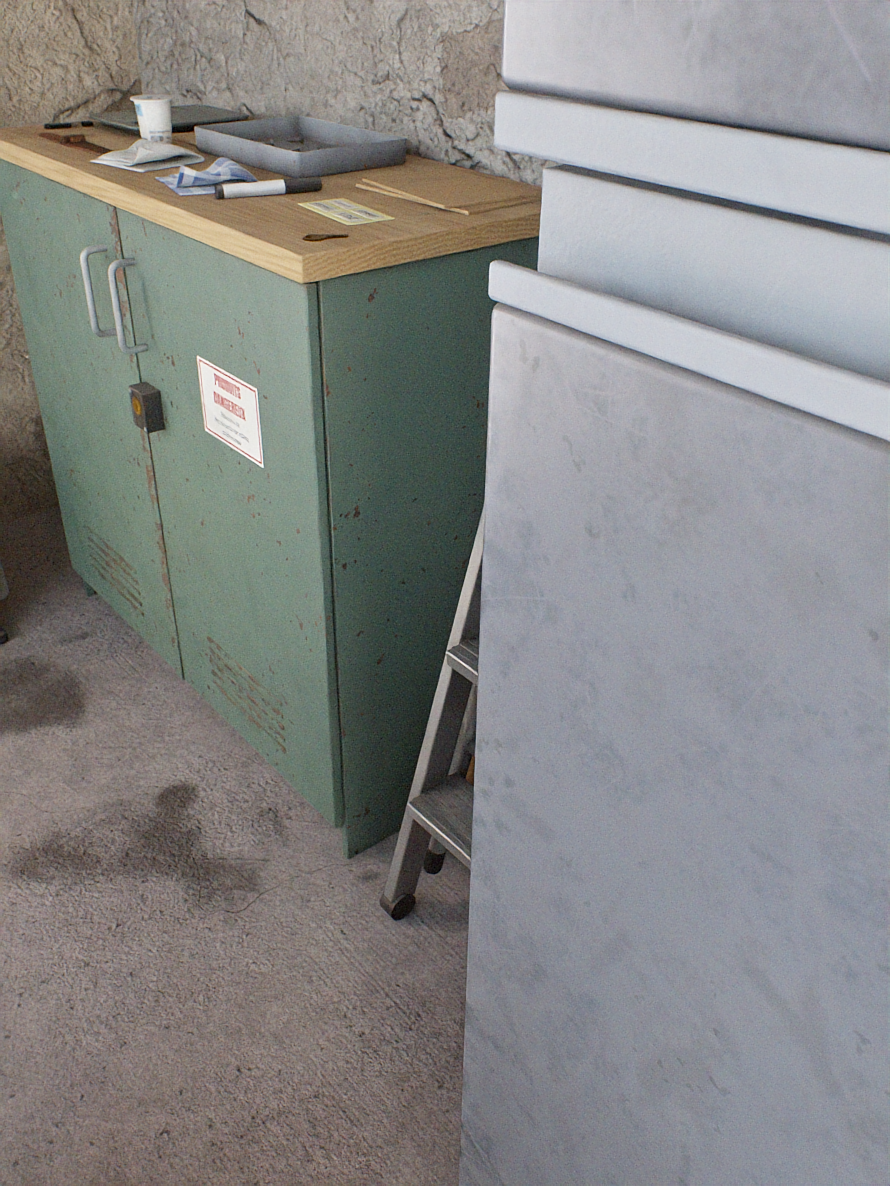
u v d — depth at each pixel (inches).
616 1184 25.15
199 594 65.09
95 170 57.29
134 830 64.40
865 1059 17.31
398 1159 47.41
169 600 69.28
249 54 75.30
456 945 57.44
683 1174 22.72
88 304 59.48
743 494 15.43
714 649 16.91
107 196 55.49
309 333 45.34
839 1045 17.67
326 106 69.57
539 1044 25.83
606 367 16.71
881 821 15.44
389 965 56.28
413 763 62.66
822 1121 18.64
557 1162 27.17
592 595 18.79
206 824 64.93
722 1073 20.45
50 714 73.72
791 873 17.22
